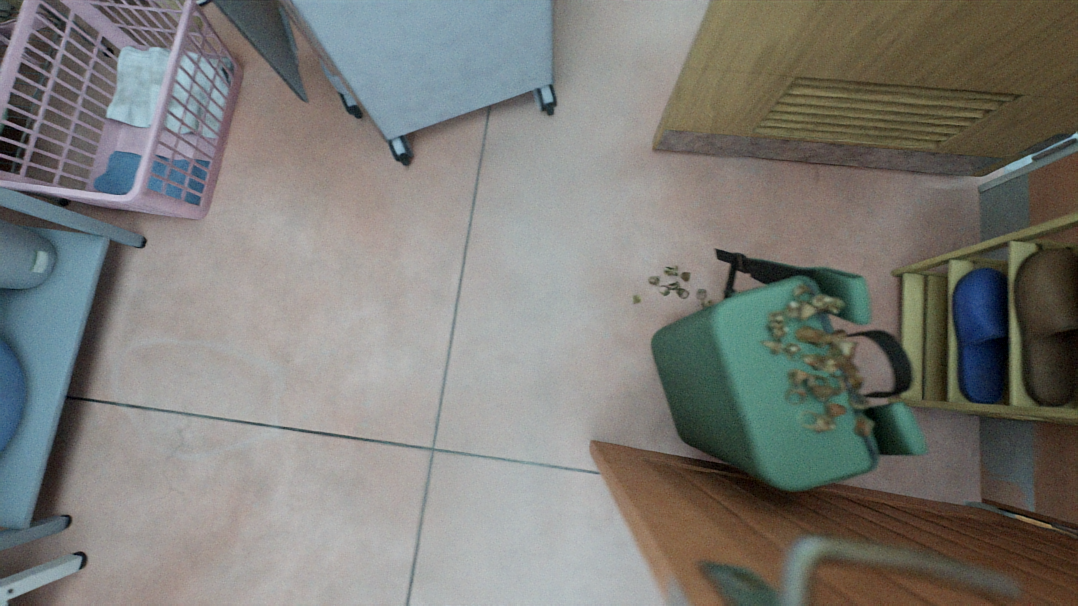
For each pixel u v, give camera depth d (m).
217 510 1.174
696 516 0.568
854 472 0.695
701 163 1.291
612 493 0.718
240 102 1.339
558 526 1.156
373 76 0.989
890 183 1.274
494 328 1.231
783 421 0.703
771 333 0.723
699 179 1.284
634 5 1.366
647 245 1.258
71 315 1.135
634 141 1.303
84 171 1.314
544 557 1.146
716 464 1.115
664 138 1.214
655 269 1.248
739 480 0.977
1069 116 0.972
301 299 1.251
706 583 0.361
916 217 1.259
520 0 0.934
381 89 1.034
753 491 0.871
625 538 1.150
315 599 1.139
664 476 0.868
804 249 1.250
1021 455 1.065
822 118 1.078
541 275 1.251
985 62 0.849
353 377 1.218
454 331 1.233
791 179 1.280
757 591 0.348
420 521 1.167
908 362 0.638
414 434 1.194
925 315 1.176
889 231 1.254
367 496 1.173
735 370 0.719
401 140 1.237
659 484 0.733
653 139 1.265
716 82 0.977
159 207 1.135
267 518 1.169
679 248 1.256
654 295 1.238
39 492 1.187
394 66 0.983
